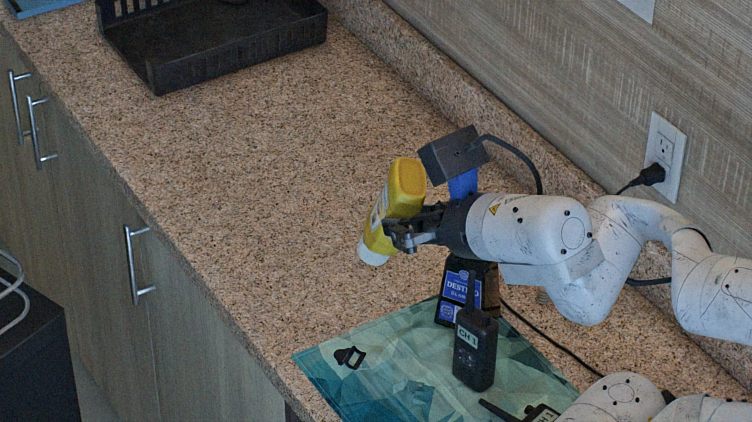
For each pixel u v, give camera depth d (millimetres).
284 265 2252
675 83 2019
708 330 1510
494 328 1989
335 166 2441
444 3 2474
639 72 2081
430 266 2255
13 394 2189
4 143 3194
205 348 2427
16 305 2212
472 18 2415
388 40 2636
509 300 2200
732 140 1954
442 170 1673
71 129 2696
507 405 2035
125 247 2476
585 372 2087
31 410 2239
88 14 2790
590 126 2227
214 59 2670
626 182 2194
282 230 2314
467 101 2470
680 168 2065
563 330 2152
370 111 2561
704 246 1562
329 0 2783
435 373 2079
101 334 2994
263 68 2657
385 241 1841
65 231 2975
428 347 2120
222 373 2393
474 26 2417
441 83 2524
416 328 2150
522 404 2037
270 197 2376
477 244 1662
